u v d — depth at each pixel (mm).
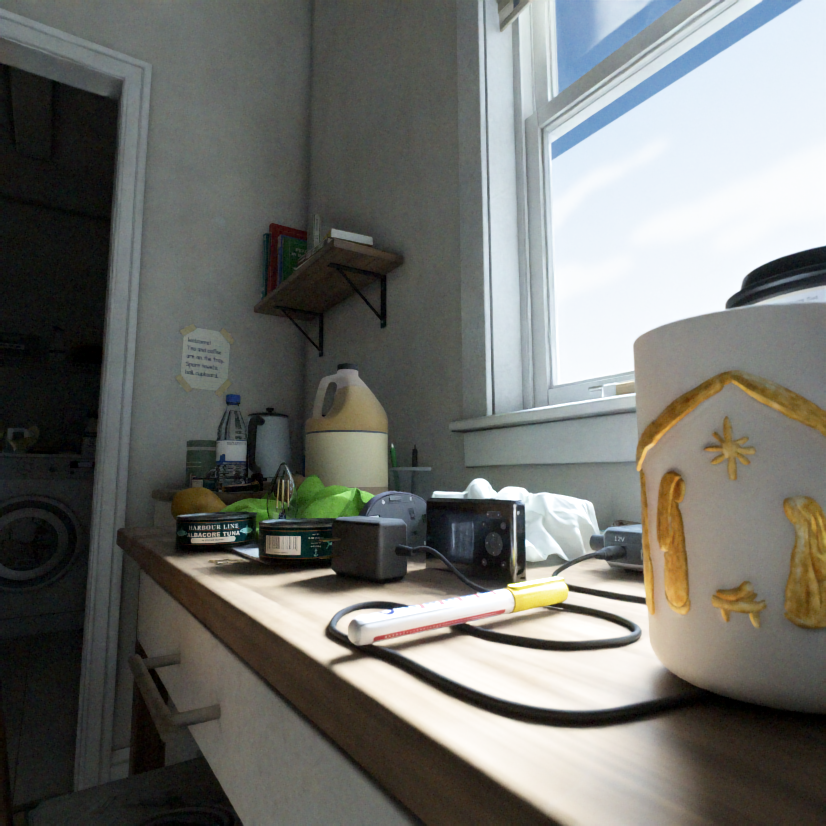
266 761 278
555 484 924
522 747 151
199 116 1787
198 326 1715
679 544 188
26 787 1499
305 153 1985
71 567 3058
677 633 189
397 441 1355
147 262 1653
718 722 166
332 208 1781
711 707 177
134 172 1649
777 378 173
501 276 1110
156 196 1688
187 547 575
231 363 1759
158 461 1612
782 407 170
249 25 1918
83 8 1631
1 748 579
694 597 183
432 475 1222
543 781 134
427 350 1270
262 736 285
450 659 226
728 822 118
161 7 1757
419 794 160
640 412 214
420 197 1338
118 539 847
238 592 364
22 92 2650
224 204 1802
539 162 1127
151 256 1661
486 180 1121
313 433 975
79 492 3115
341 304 1677
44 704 2059
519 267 1140
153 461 1604
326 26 1927
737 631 172
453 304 1197
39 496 2990
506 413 983
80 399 3853
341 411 965
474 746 152
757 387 174
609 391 847
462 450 1139
